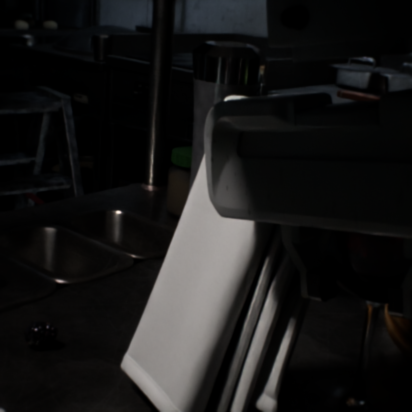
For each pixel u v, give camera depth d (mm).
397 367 636
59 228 890
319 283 421
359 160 378
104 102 2664
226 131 434
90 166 3195
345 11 342
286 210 415
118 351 624
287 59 2224
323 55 363
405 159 359
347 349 660
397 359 650
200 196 543
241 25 3066
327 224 398
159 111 1048
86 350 622
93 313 688
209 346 493
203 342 496
